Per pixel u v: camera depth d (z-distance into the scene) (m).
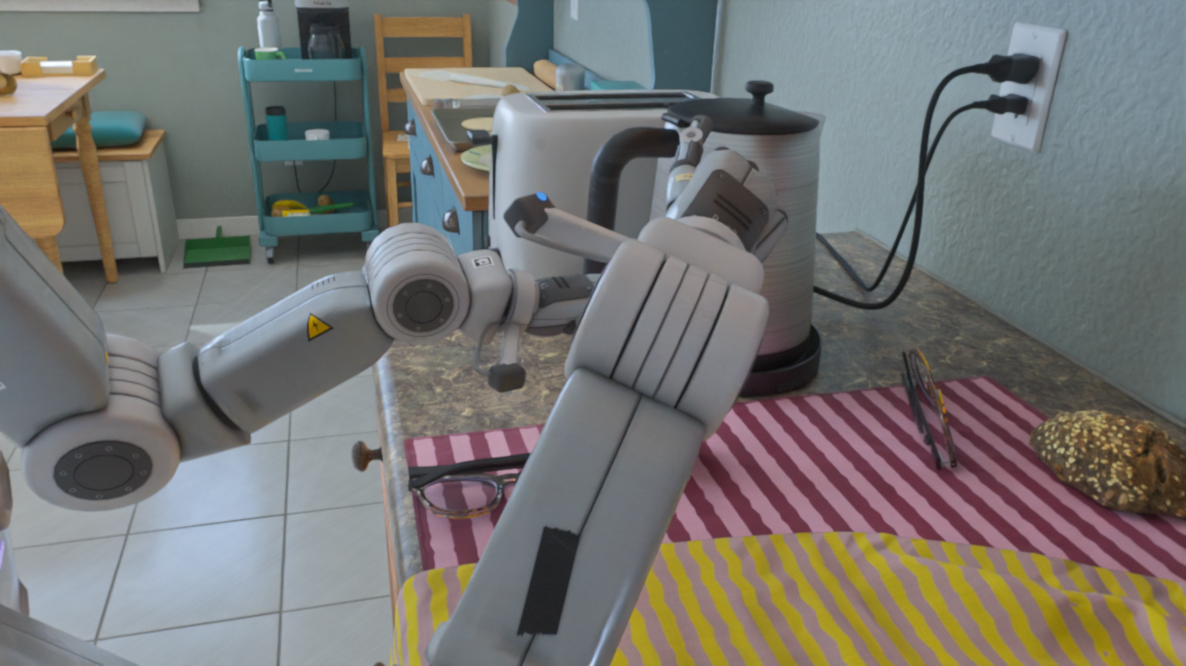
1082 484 0.642
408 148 3.496
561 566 0.284
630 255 0.318
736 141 0.709
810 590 0.544
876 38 1.124
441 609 0.521
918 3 1.039
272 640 1.753
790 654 0.498
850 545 0.587
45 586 1.872
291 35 3.627
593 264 0.751
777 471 0.668
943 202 1.025
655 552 0.293
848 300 0.931
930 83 1.030
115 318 3.082
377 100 3.813
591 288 0.594
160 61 3.543
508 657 0.273
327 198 3.745
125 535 2.030
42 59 3.060
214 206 3.815
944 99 1.009
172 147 3.680
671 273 0.318
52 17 3.390
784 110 0.747
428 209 2.318
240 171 3.786
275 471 2.277
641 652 0.496
